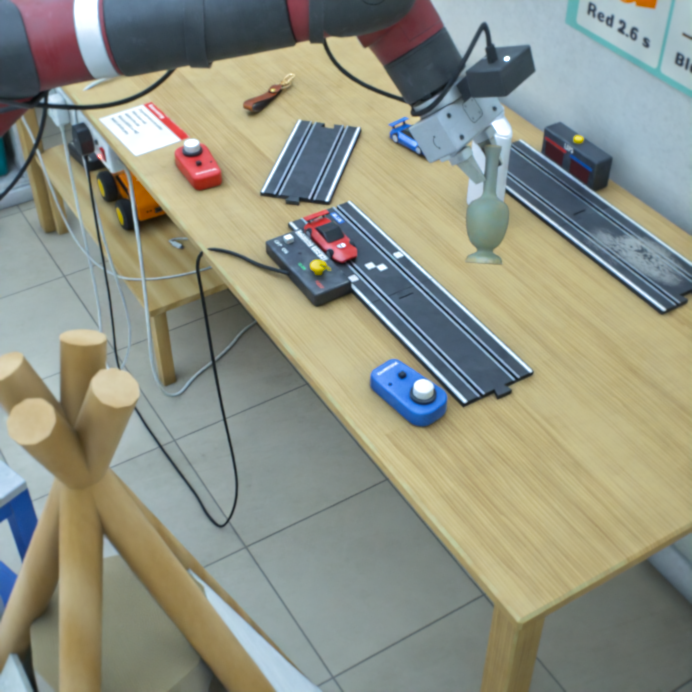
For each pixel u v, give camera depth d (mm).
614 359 1433
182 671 566
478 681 1879
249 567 2061
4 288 2690
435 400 1343
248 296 1537
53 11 1074
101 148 1923
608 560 1194
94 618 519
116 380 455
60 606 517
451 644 1934
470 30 1968
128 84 1990
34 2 1088
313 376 1416
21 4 1089
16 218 2910
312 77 2003
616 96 1696
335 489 2201
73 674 526
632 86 1657
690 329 1475
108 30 1063
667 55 1569
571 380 1404
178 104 1935
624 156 1730
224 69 2029
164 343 2346
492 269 1576
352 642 1939
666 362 1427
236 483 2008
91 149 1968
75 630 517
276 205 1701
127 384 456
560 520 1236
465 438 1331
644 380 1403
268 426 2333
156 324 2301
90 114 1915
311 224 1616
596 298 1525
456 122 1210
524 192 1707
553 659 1909
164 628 585
